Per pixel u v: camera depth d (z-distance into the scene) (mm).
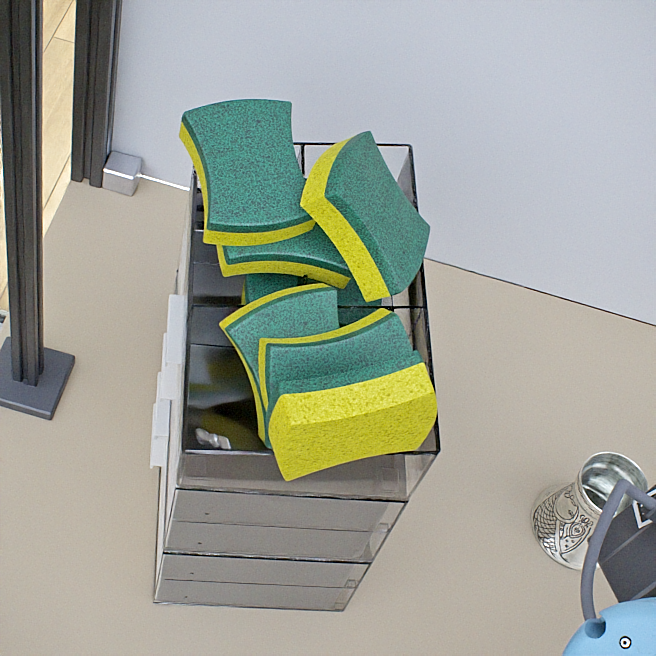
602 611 393
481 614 920
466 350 1061
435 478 981
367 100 968
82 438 941
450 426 1012
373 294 724
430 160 1008
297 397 616
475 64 913
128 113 1040
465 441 1007
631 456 1030
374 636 894
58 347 984
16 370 931
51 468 922
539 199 1017
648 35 855
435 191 1037
